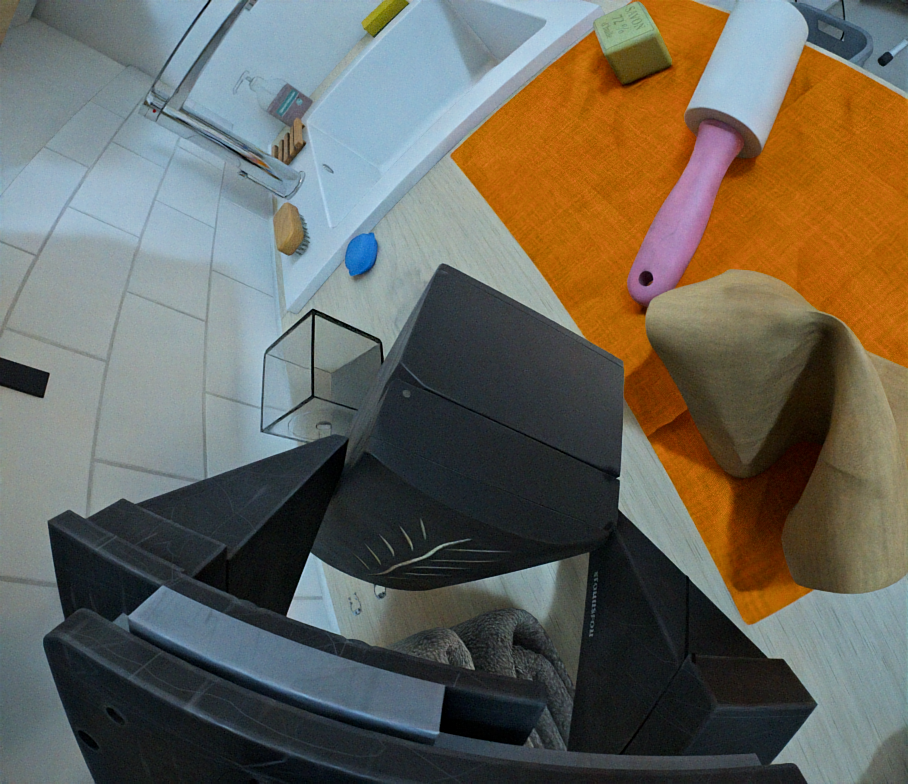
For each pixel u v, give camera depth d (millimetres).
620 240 277
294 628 52
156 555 59
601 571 123
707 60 262
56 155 369
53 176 353
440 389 119
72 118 418
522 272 323
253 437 413
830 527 111
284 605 108
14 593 171
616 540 120
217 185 625
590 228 294
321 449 127
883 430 98
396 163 451
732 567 189
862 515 102
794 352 124
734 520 195
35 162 337
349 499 131
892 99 170
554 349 145
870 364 102
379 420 108
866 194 179
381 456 104
